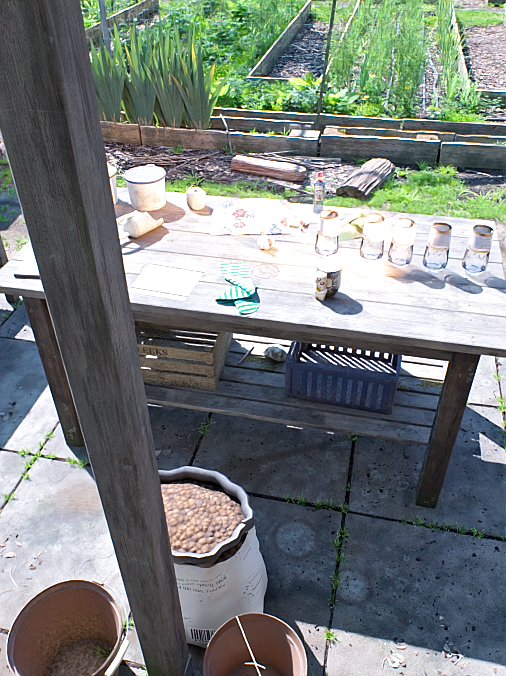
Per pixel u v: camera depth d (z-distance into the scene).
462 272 1.901
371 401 2.139
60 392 2.190
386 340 1.671
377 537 2.039
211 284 1.861
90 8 8.484
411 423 2.134
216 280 1.878
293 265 1.947
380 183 4.194
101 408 0.912
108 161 4.647
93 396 0.899
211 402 2.218
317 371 2.122
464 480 2.224
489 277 1.877
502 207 3.951
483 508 2.125
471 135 4.541
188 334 2.526
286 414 2.166
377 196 4.078
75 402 0.917
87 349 0.839
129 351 0.896
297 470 2.267
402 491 2.187
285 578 1.926
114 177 2.255
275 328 1.734
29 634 1.623
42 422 2.479
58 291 0.785
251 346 2.475
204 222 2.183
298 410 2.182
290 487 2.206
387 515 2.107
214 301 1.788
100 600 1.670
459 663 1.716
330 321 1.704
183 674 1.545
